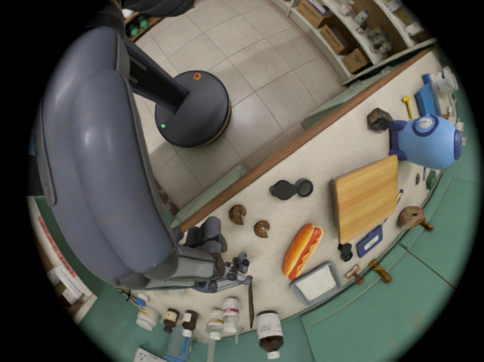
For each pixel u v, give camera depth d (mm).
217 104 831
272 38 957
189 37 892
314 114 868
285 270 308
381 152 302
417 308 144
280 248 333
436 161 159
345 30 728
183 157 1135
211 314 348
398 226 370
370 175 245
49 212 206
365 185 249
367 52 606
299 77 1057
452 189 256
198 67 979
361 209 260
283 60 1015
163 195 1133
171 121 827
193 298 361
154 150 1098
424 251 251
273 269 348
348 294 358
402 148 252
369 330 205
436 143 147
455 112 267
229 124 1110
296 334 358
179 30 856
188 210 746
